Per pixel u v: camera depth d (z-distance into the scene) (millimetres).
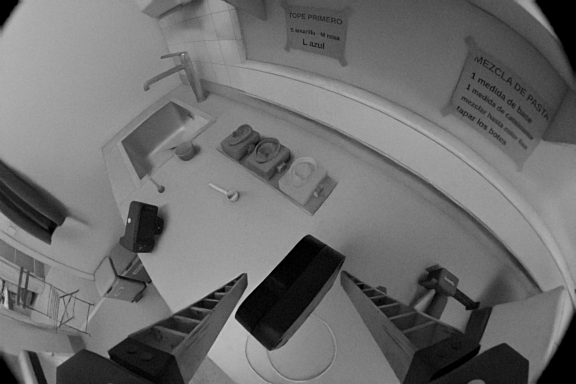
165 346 53
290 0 271
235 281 125
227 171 513
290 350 278
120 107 716
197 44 569
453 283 241
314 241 146
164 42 689
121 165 612
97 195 820
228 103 704
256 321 107
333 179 461
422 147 289
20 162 312
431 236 349
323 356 264
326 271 125
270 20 342
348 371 238
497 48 85
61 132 490
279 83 437
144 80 741
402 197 411
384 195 421
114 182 567
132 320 1036
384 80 295
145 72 718
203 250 402
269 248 391
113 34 455
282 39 372
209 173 518
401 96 293
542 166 98
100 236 930
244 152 519
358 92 333
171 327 64
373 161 457
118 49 527
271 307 112
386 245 359
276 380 245
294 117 554
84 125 590
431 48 182
